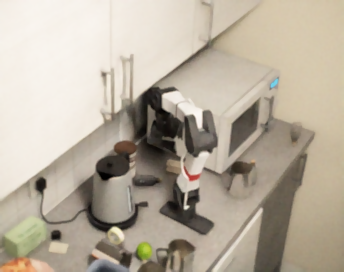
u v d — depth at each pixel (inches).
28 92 62.25
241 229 93.89
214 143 83.96
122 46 74.19
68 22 64.14
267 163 105.64
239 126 102.46
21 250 85.48
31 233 86.01
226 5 95.18
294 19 107.28
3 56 57.61
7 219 86.30
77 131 71.77
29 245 86.55
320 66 108.63
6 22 56.55
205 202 97.13
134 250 88.37
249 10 103.37
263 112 108.65
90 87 71.22
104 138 101.38
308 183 120.68
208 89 102.88
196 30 89.28
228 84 104.42
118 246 84.29
